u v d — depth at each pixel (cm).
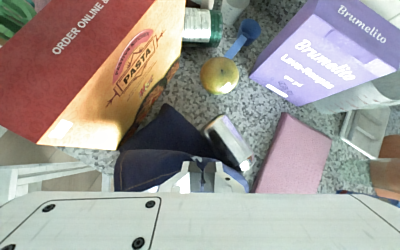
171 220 7.3
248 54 41.4
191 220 7.3
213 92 33.9
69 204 8.0
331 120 43.5
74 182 104.2
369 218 7.6
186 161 13.7
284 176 37.0
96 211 7.7
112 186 108.1
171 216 7.5
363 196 9.0
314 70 29.9
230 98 38.5
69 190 103.0
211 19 32.6
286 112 39.7
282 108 41.0
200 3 35.3
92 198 8.4
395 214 7.7
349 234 6.9
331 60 26.7
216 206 8.1
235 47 36.9
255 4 43.2
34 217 7.3
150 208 7.9
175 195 8.8
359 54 23.8
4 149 99.5
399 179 39.0
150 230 6.9
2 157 98.7
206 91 37.6
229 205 8.2
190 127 33.8
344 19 23.0
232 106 38.3
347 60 25.5
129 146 28.9
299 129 39.7
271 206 8.2
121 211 7.7
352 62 25.5
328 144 41.0
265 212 7.8
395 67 23.6
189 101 36.4
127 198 8.5
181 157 14.3
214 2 41.8
